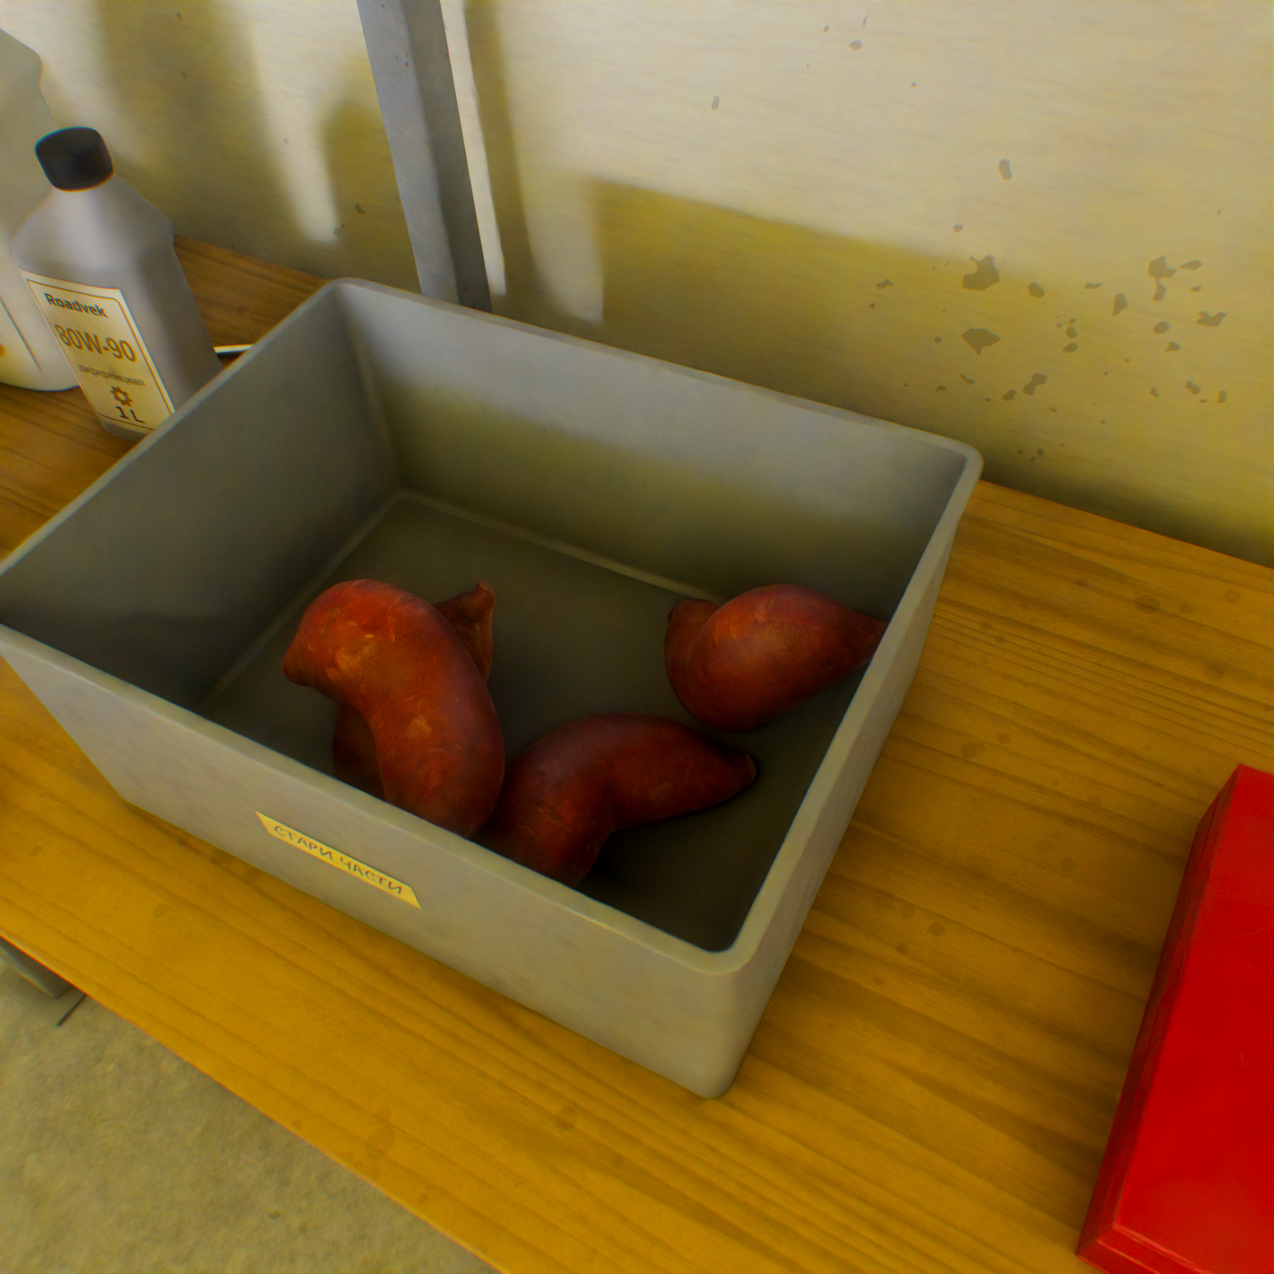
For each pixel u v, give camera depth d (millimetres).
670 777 573
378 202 985
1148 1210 427
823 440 582
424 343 678
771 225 798
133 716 504
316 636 541
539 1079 531
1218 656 667
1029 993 544
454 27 817
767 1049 534
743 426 602
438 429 730
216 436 625
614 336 953
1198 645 673
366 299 675
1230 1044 465
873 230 760
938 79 669
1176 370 720
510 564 745
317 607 549
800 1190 494
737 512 650
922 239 746
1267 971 483
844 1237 481
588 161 840
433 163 780
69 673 488
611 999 471
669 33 735
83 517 562
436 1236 646
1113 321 719
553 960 470
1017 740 638
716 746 606
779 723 650
